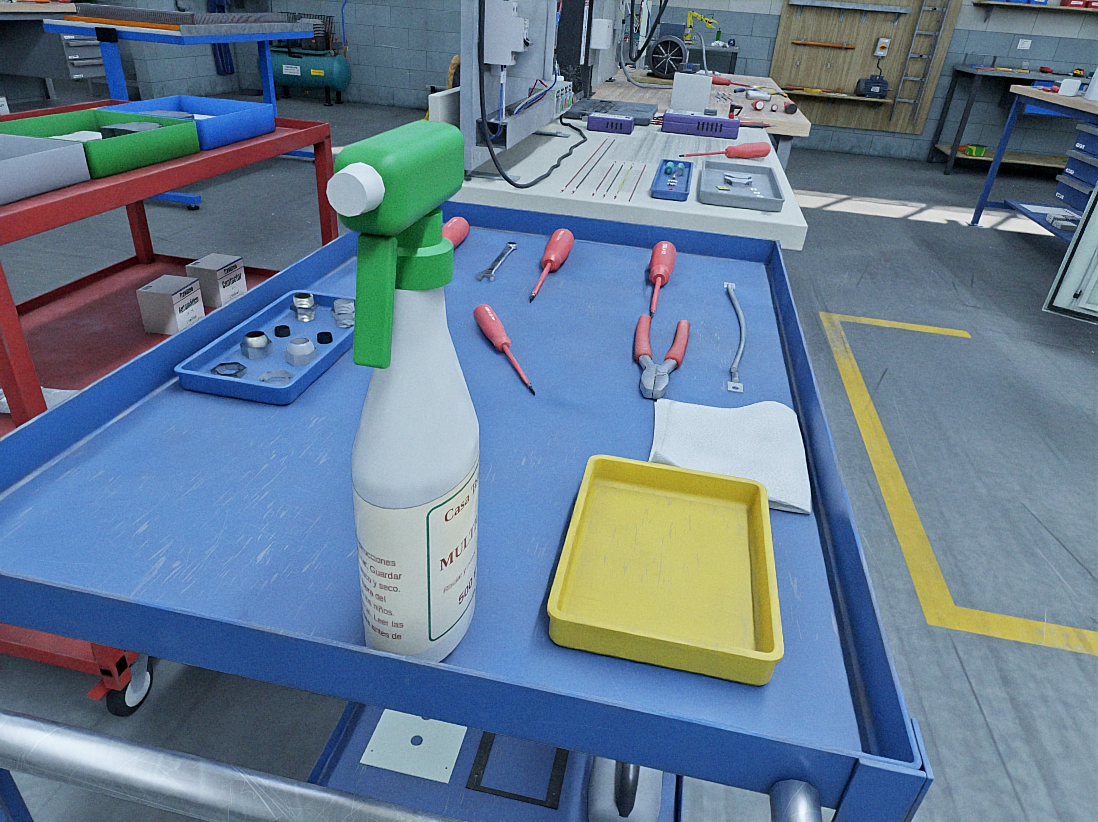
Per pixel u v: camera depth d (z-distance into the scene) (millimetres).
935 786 1287
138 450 525
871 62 7089
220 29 3977
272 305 725
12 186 974
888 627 1620
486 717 341
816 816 303
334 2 7816
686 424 602
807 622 421
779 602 434
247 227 3876
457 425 323
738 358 720
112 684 1196
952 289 3782
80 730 315
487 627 401
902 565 1810
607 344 746
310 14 7825
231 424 564
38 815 1136
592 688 370
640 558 454
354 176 228
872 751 349
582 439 580
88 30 3787
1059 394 2749
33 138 1091
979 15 6758
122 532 448
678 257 1027
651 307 830
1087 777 1323
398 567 327
